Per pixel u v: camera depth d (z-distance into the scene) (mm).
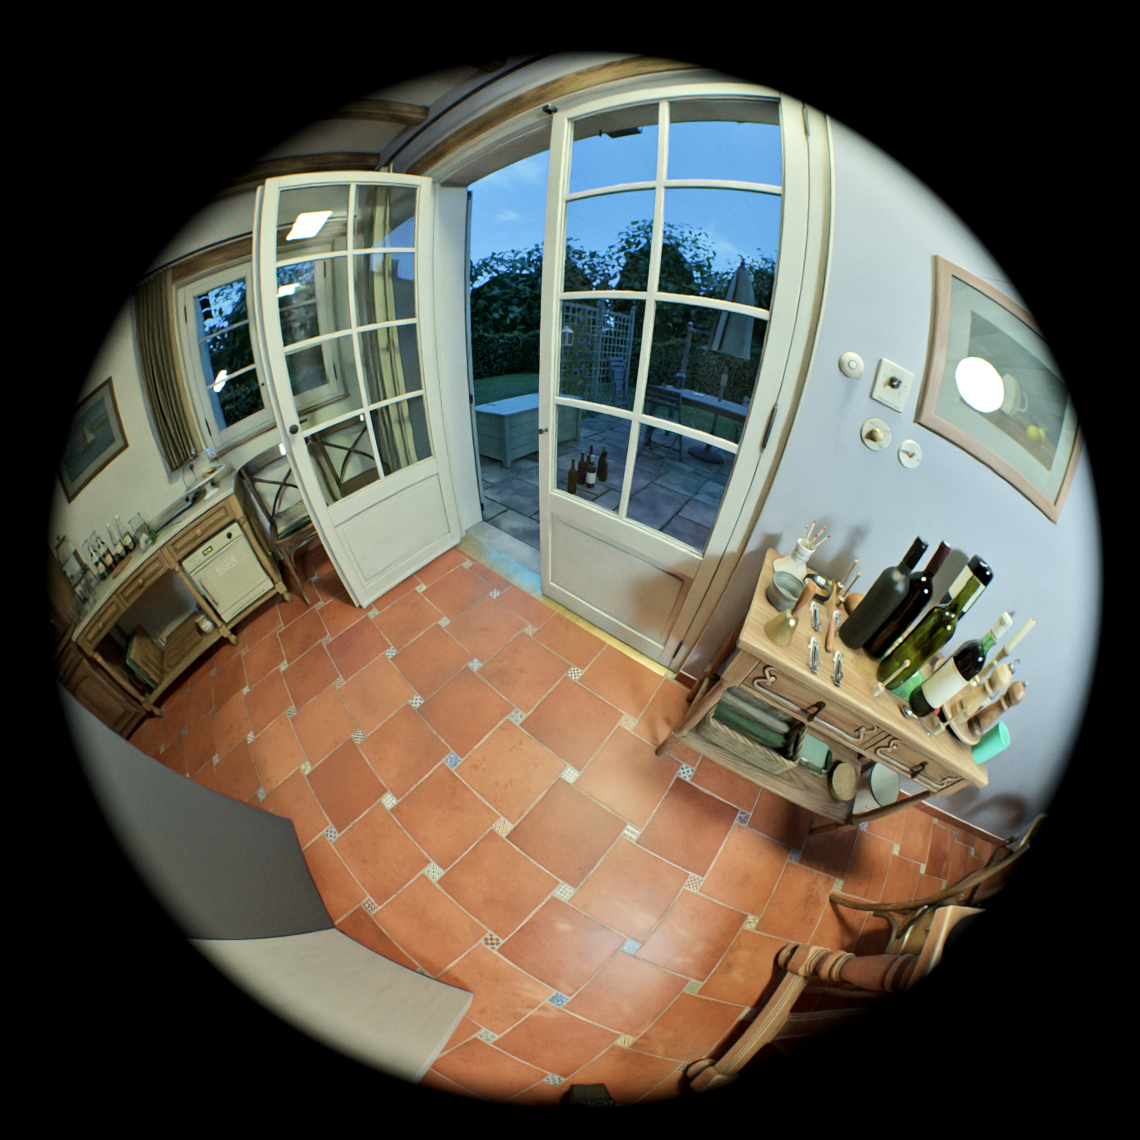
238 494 1040
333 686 1152
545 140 350
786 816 825
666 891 675
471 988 356
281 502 1516
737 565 864
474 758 1028
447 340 1250
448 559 1855
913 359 268
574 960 485
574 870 746
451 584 1699
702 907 611
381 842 718
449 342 1266
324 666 1218
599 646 1454
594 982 415
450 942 488
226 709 883
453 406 1525
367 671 1242
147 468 520
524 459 3061
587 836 841
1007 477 185
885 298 231
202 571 887
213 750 698
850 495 541
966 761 230
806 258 300
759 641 516
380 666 1272
